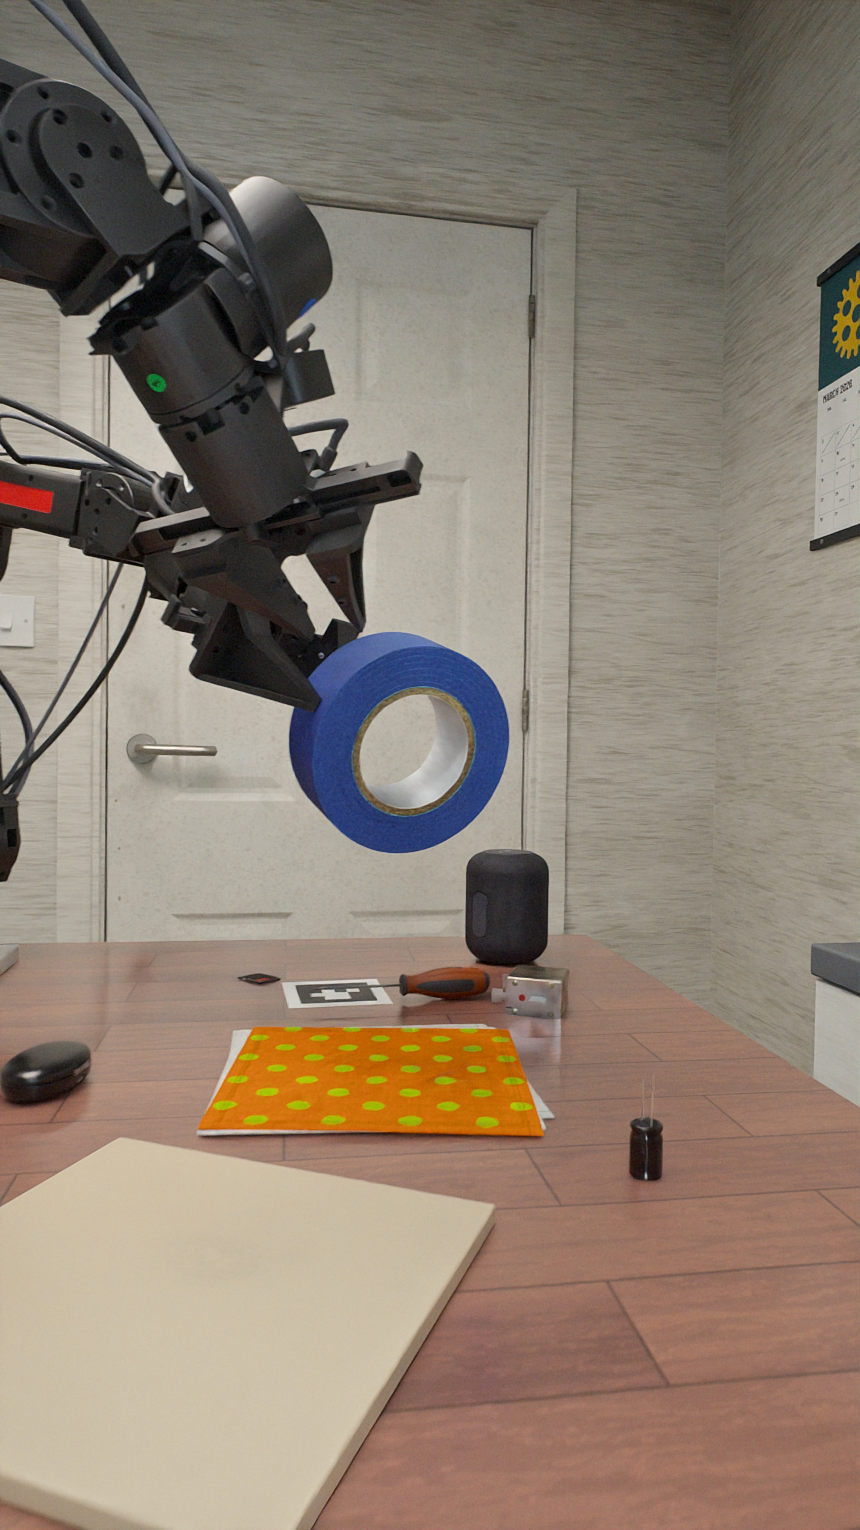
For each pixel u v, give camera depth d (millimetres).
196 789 1688
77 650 1623
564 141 1768
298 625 566
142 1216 409
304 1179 446
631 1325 352
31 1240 388
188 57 1648
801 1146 514
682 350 1819
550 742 1773
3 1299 347
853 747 1419
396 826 631
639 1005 793
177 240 434
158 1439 278
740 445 1765
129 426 1648
